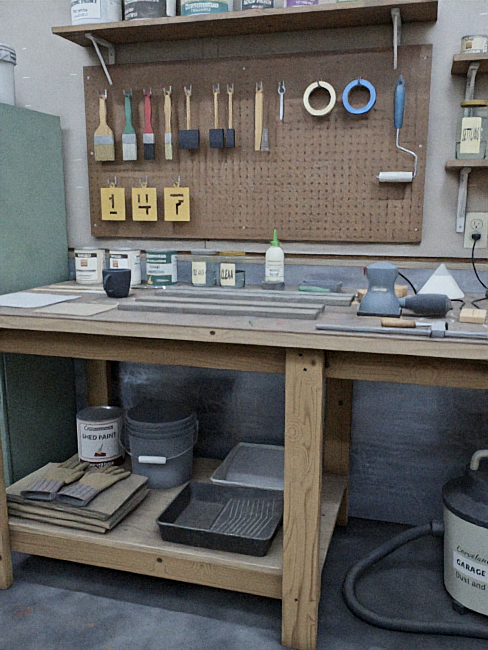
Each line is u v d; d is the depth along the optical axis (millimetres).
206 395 2353
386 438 2190
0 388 2070
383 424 2183
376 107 1989
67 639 1650
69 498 1838
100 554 1780
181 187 2224
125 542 1751
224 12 1892
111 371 2448
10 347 1725
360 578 1919
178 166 2212
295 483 1523
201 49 2132
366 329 1385
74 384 2495
